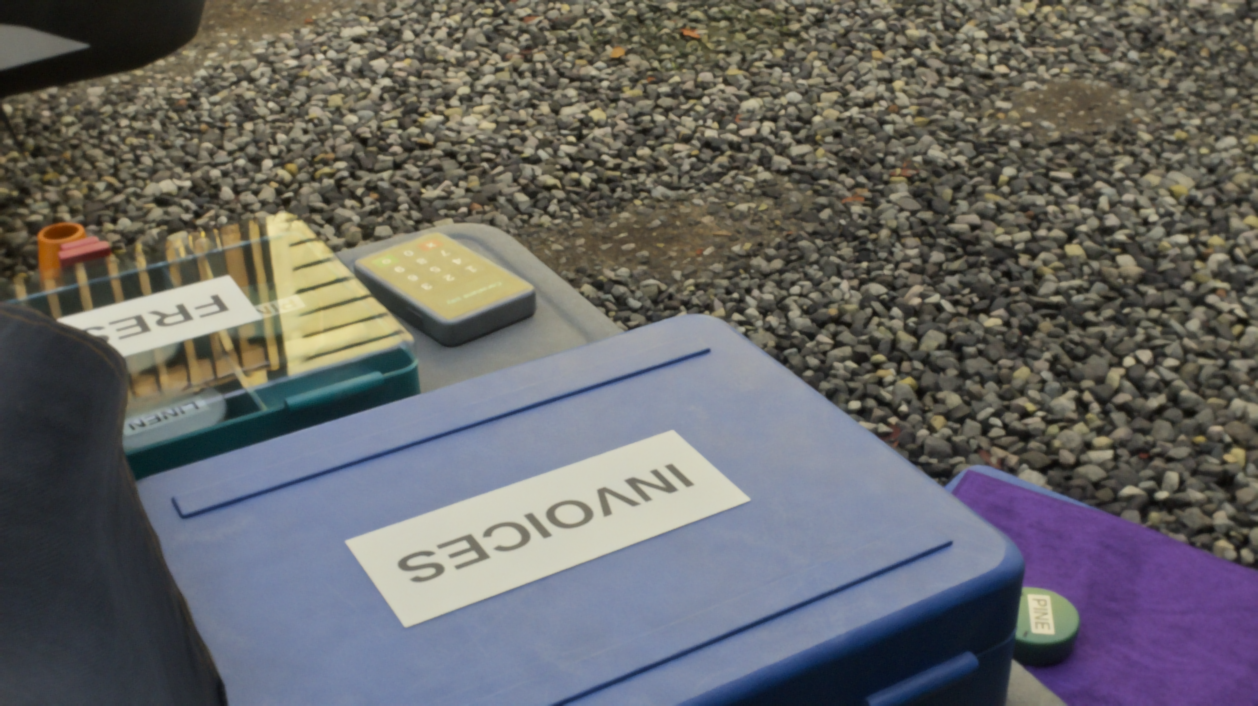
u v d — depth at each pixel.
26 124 3.243
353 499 0.635
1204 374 2.288
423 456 0.661
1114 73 3.340
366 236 2.745
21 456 0.703
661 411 0.687
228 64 3.500
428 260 0.967
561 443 0.667
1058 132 3.062
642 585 0.584
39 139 3.153
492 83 3.369
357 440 0.669
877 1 3.785
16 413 0.710
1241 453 2.098
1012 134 3.060
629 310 2.501
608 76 3.390
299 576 0.593
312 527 0.619
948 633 0.581
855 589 0.579
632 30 3.644
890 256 2.642
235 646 0.559
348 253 1.016
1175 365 2.300
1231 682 1.134
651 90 3.324
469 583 0.586
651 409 0.689
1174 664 1.153
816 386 2.284
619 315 2.466
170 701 0.597
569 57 3.493
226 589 0.587
